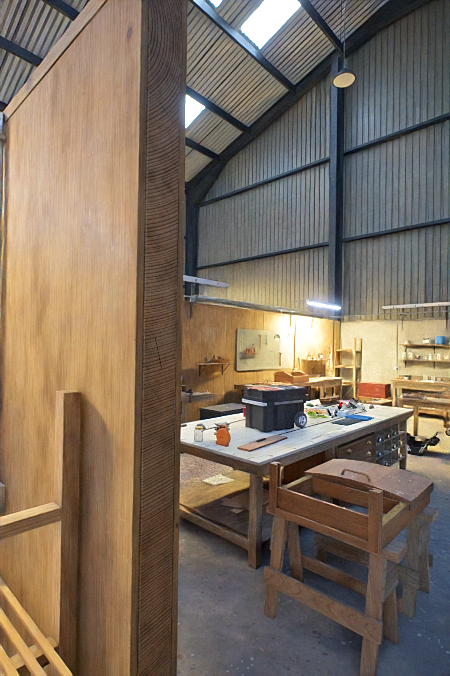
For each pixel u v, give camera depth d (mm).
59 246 969
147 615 749
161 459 771
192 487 3789
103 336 809
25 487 1104
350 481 2400
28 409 1098
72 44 935
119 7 785
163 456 775
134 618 728
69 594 839
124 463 745
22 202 1158
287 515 2213
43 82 1059
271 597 2261
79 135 901
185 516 3279
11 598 954
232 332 7542
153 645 760
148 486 748
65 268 943
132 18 750
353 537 1937
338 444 3530
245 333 7806
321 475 2540
